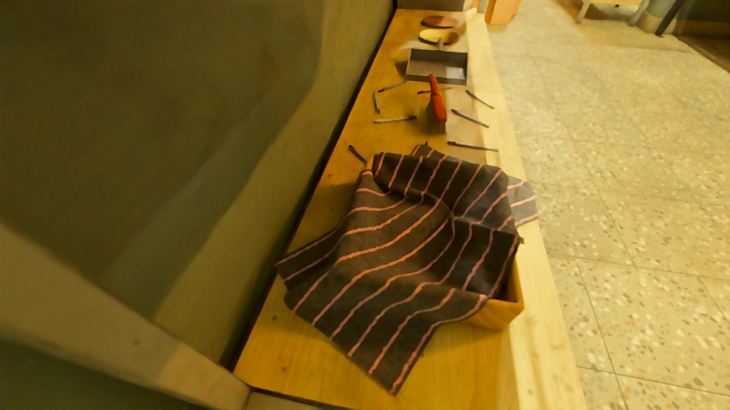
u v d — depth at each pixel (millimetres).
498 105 1003
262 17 458
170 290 351
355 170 765
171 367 261
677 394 565
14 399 215
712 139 1153
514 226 522
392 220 596
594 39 1932
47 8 201
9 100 189
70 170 229
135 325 217
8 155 192
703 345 627
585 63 1659
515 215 643
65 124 221
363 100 1021
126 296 294
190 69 332
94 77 236
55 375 240
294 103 622
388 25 1817
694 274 743
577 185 967
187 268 374
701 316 669
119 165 267
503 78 1519
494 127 909
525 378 440
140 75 274
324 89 802
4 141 190
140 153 286
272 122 539
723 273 746
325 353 462
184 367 279
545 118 1252
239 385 395
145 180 296
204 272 409
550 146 1114
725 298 700
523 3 2547
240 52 417
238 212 471
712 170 1023
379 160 660
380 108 984
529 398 423
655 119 1252
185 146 341
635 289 714
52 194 220
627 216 875
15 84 191
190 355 285
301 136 688
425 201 640
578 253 784
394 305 471
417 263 547
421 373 444
